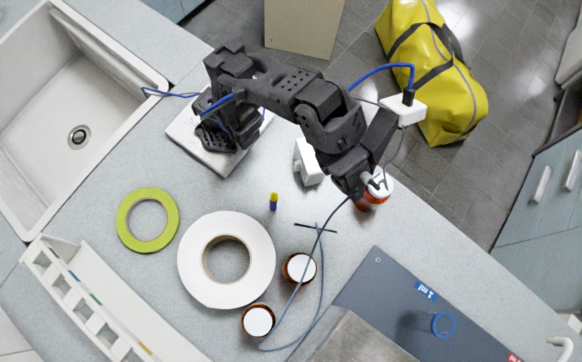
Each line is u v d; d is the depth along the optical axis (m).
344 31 1.844
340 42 1.819
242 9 1.854
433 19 1.523
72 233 0.584
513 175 1.655
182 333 0.549
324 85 0.315
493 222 1.575
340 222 0.618
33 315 0.534
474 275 0.602
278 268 0.590
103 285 0.554
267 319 0.475
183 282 0.523
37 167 0.859
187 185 0.622
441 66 1.444
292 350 0.552
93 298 0.436
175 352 0.532
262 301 0.573
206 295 0.519
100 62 0.923
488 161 1.668
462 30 1.919
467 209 1.586
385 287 0.576
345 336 0.419
